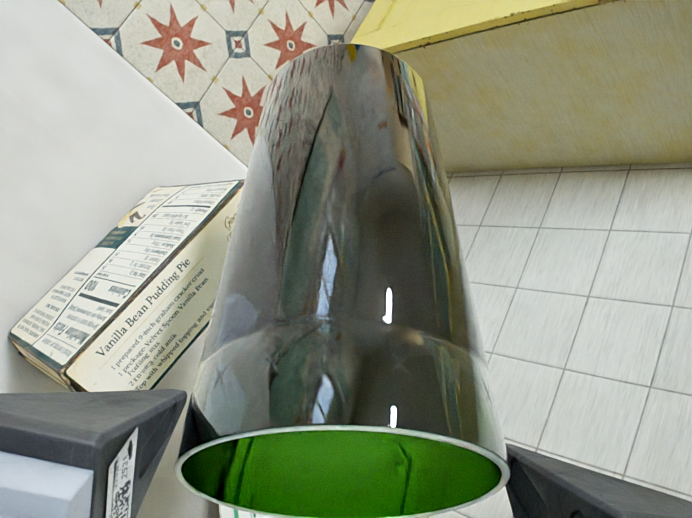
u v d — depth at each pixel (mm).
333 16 1371
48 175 270
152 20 1067
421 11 1188
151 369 219
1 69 252
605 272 1063
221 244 239
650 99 982
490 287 1208
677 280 967
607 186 1167
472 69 1119
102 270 248
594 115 1081
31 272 268
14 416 81
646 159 1120
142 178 303
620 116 1052
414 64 1180
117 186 294
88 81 280
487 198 1359
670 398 870
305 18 1314
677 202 1047
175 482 326
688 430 828
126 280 227
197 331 231
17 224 262
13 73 256
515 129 1221
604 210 1140
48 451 78
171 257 224
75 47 275
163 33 1084
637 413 889
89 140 283
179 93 1115
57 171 273
